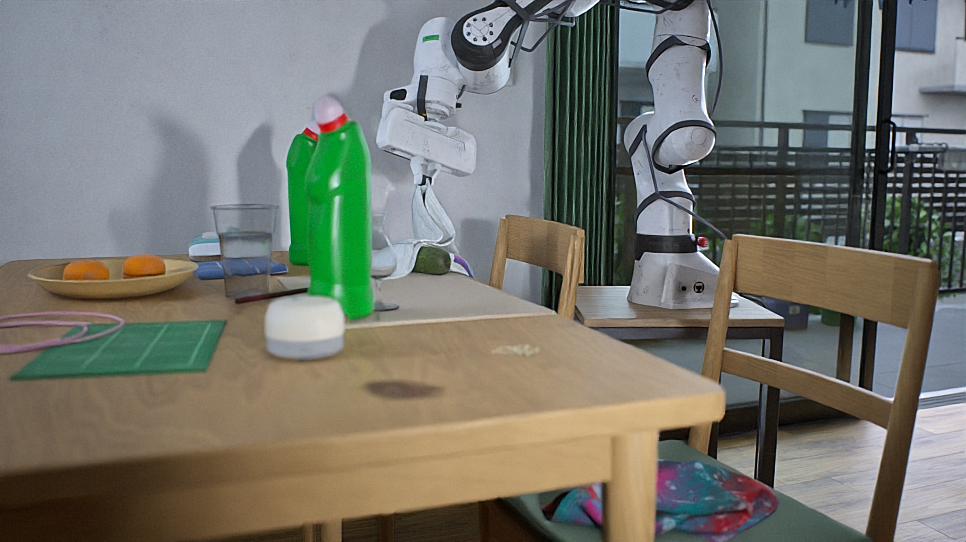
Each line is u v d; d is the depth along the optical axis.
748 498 1.061
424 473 0.688
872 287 1.100
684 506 1.000
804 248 1.215
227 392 0.702
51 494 0.531
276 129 1.944
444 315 1.032
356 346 0.876
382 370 0.779
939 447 2.517
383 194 2.055
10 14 1.716
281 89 1.936
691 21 1.548
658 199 1.592
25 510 0.582
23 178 1.767
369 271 1.005
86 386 0.713
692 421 0.704
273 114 1.937
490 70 1.424
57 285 1.104
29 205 1.778
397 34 2.015
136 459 0.548
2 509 0.576
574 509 1.022
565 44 2.001
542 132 2.183
